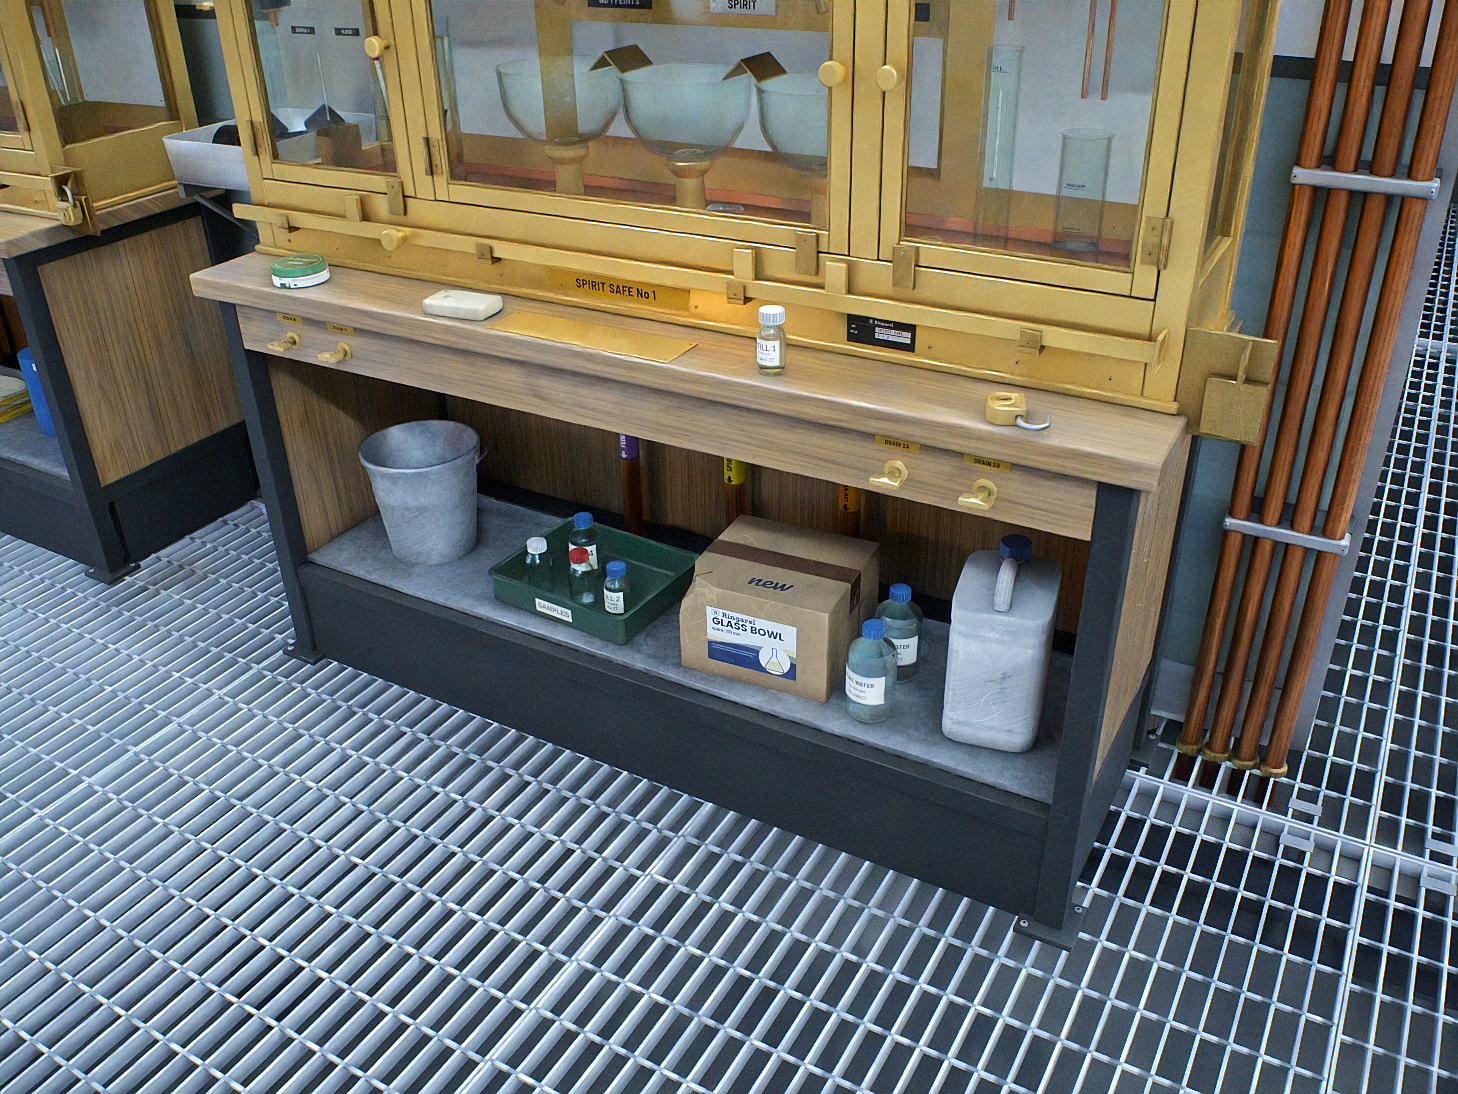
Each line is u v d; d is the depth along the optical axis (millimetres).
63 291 2518
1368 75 1567
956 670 1800
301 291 1989
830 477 1645
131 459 2760
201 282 2084
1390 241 1727
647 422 1761
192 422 2884
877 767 1849
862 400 1545
